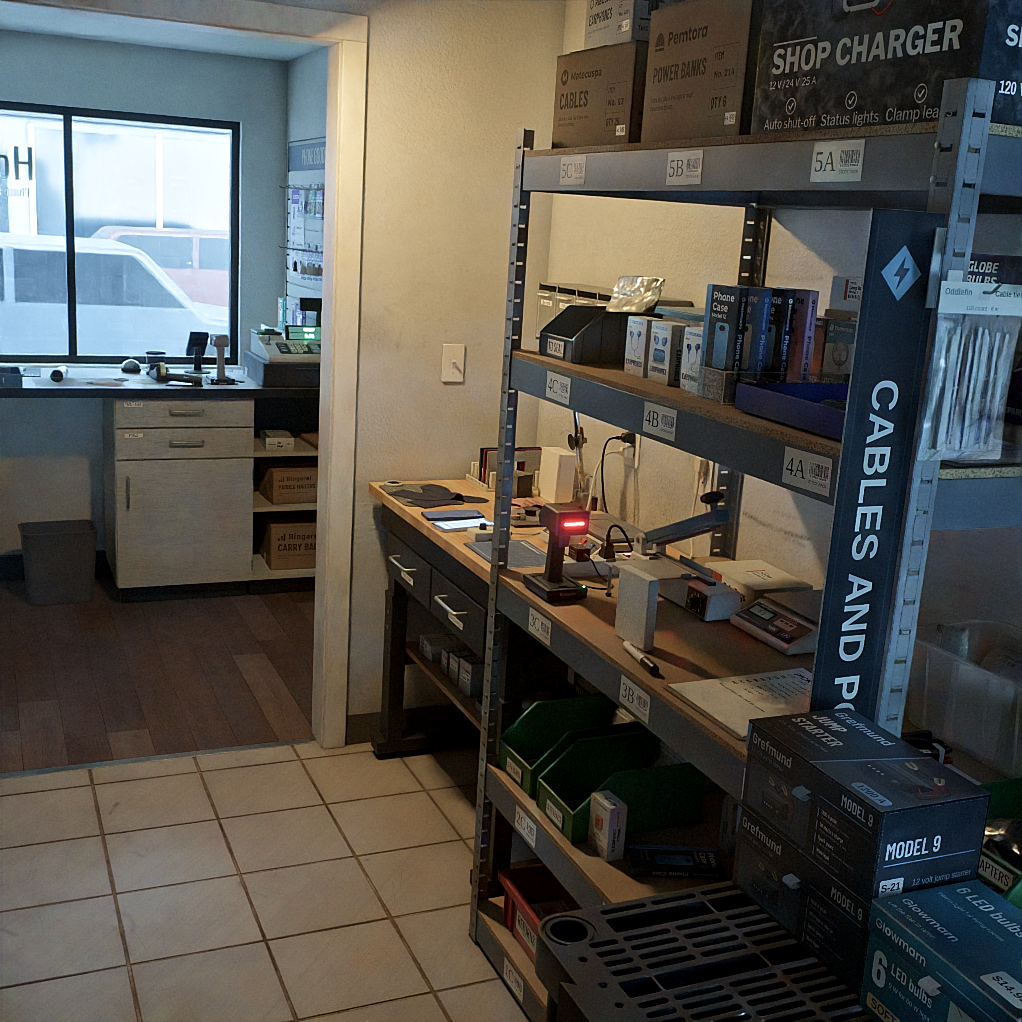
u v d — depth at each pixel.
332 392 3.545
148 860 3.093
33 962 2.653
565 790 2.543
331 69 3.402
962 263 1.385
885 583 1.459
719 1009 1.221
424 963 2.737
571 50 3.526
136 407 4.819
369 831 3.308
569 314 2.470
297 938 2.801
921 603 2.287
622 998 1.225
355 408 3.571
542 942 1.318
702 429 1.850
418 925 2.882
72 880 2.981
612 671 2.148
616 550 2.864
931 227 1.360
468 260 3.616
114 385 4.798
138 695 4.120
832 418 1.603
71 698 4.061
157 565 5.003
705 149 1.813
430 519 3.211
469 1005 2.600
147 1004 2.538
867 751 1.339
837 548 1.416
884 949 1.198
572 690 3.416
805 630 2.219
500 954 2.684
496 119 3.547
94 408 5.243
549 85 3.587
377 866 3.132
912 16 1.432
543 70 3.569
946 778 1.283
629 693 2.093
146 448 4.873
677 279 3.040
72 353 6.625
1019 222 2.038
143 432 4.853
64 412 5.198
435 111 3.470
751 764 1.412
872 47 1.497
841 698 1.475
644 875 2.273
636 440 3.252
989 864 1.488
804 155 1.598
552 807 2.454
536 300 3.735
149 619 4.875
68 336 6.597
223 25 3.191
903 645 1.490
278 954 2.736
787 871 1.349
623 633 2.239
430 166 3.502
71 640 4.591
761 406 1.758
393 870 3.118
